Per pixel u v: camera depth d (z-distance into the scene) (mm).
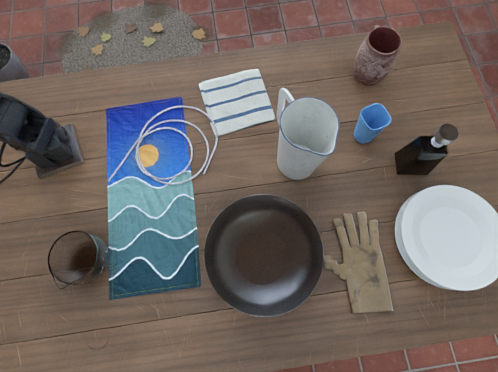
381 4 1976
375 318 760
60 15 1989
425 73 951
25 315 774
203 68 969
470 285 727
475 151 877
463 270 747
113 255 811
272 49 985
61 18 1983
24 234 831
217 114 916
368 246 800
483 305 764
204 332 757
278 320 762
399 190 849
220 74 962
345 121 910
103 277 797
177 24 1954
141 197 854
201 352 745
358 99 930
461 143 885
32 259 812
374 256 789
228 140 899
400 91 935
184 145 895
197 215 838
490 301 766
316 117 757
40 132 778
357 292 767
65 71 1869
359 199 844
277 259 799
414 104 922
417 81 944
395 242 810
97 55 1898
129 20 1968
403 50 976
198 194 857
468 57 1853
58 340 757
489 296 770
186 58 980
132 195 856
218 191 858
